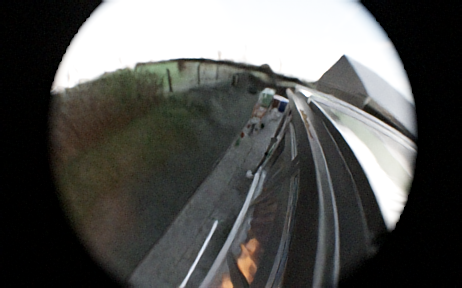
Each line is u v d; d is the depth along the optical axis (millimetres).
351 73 1400
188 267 789
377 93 861
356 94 1301
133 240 835
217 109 4819
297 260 61
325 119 260
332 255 58
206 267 842
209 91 5380
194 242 1146
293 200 427
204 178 2154
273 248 268
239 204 1813
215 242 1202
